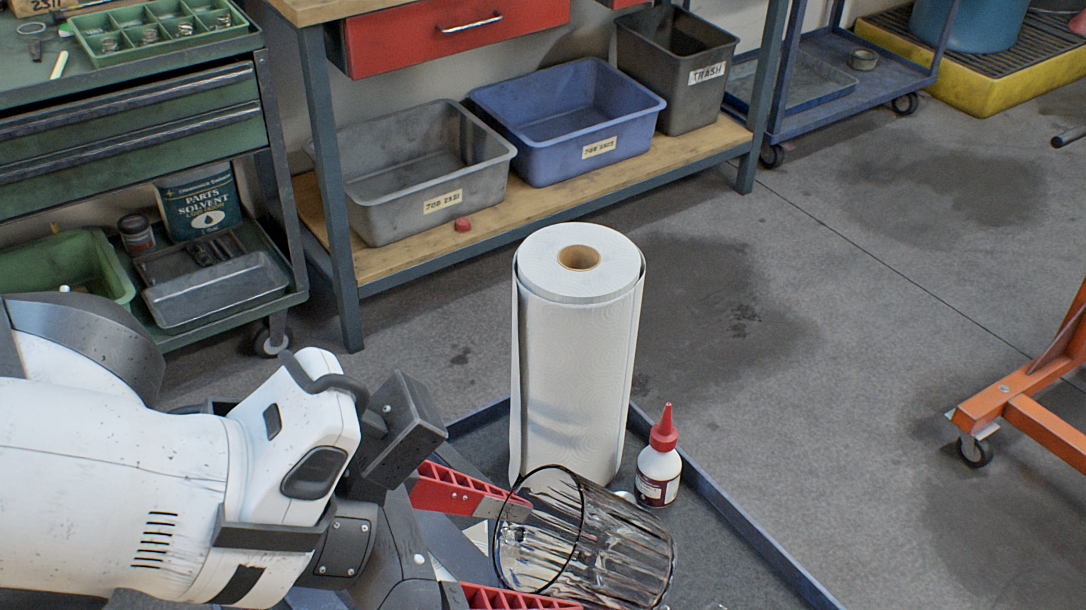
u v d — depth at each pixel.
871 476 2.105
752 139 2.820
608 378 0.933
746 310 2.530
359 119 2.651
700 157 2.726
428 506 0.581
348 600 0.938
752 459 2.136
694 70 2.646
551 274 0.882
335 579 0.483
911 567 1.927
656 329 2.466
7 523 0.382
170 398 2.249
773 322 2.495
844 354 2.406
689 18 2.822
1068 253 2.748
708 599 0.946
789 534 1.982
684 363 2.370
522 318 0.905
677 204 2.907
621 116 2.792
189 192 2.300
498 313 2.503
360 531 0.481
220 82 1.804
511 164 2.615
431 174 2.597
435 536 0.986
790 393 2.297
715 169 3.064
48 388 0.415
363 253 2.328
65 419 0.404
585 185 2.576
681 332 2.459
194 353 2.367
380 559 0.481
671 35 2.908
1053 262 2.714
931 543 1.973
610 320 0.882
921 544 1.970
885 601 1.866
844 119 3.326
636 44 2.727
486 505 0.598
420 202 2.329
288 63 2.439
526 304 0.887
